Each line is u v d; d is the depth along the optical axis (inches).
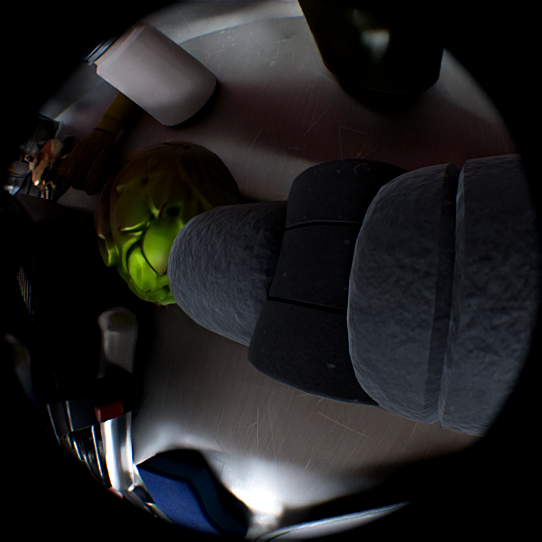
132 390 4.91
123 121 7.19
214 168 3.43
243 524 4.67
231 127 5.64
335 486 3.96
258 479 4.68
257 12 5.31
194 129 6.11
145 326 6.22
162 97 4.91
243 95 5.62
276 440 4.63
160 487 4.65
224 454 5.08
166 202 2.95
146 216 2.93
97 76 9.47
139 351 6.29
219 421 5.19
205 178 3.29
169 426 5.79
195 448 5.43
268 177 5.15
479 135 3.38
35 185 9.33
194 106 5.66
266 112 5.31
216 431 5.20
